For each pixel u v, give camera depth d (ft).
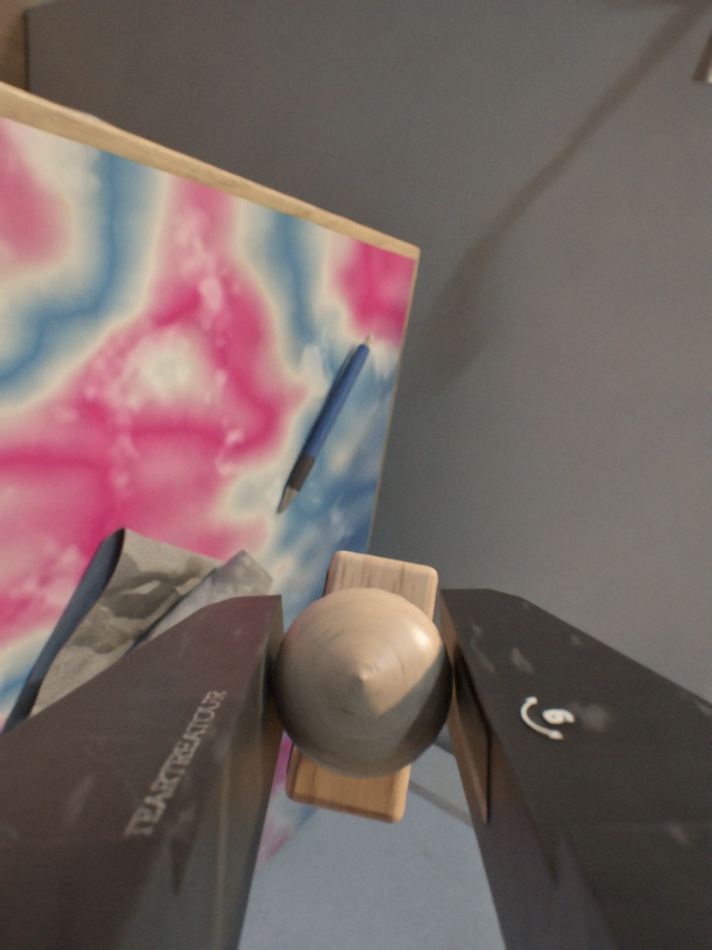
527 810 0.190
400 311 1.550
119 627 1.010
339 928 1.697
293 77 2.270
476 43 1.882
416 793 2.219
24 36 3.121
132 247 0.860
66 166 0.752
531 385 1.977
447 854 1.990
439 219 2.051
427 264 2.104
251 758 0.273
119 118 2.835
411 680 0.302
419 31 1.974
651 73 1.643
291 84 2.280
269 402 1.208
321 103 2.224
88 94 2.925
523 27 1.799
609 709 0.246
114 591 0.940
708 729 0.230
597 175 1.760
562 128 1.789
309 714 0.301
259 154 2.421
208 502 1.143
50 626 0.922
